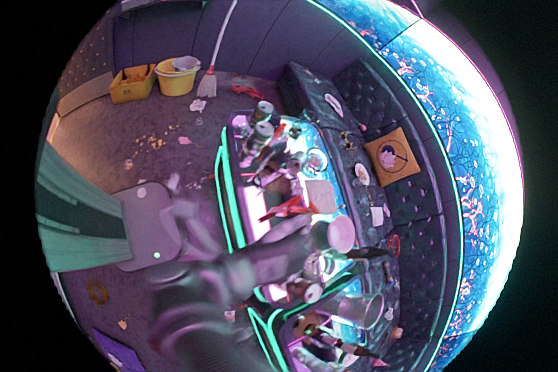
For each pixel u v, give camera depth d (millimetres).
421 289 769
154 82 866
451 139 667
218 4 462
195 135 963
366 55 1129
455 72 366
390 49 890
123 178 621
